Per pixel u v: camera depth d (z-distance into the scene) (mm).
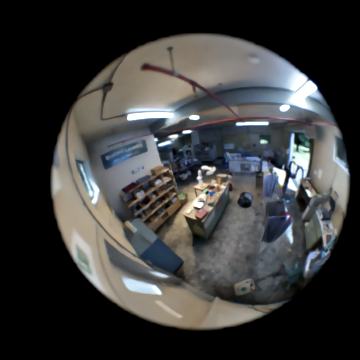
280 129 5053
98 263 105
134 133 2096
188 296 667
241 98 1037
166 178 3014
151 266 794
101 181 1480
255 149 7231
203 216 1828
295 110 1101
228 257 1647
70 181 171
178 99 1220
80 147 469
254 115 2907
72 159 225
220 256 1718
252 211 2755
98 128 795
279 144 5725
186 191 4755
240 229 2288
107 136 1415
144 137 2415
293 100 525
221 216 2904
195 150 9457
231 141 8096
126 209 2149
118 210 1920
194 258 1770
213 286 1055
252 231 2108
